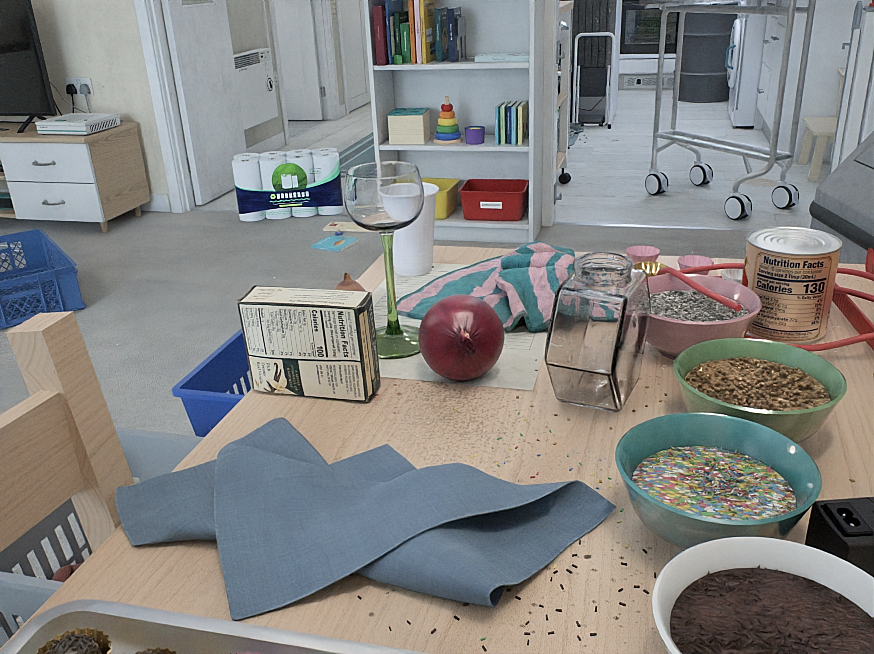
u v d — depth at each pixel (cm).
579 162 468.4
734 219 353.8
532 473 57.1
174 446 155.9
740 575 41.3
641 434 52.3
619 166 455.1
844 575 39.8
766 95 480.5
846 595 39.6
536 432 62.0
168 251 349.0
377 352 68.4
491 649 42.6
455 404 66.5
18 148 364.8
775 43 457.3
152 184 404.0
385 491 52.7
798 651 36.5
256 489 53.5
